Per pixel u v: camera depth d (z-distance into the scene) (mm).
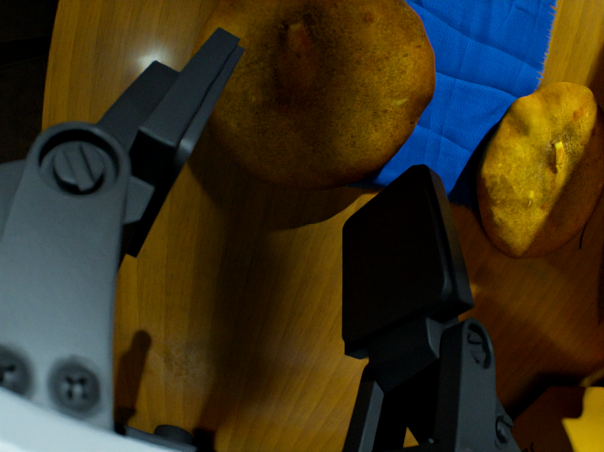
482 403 51
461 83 129
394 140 130
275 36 108
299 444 264
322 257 172
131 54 127
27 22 764
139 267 178
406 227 78
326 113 122
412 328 66
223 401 234
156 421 258
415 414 65
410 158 145
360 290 82
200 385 226
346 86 116
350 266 90
